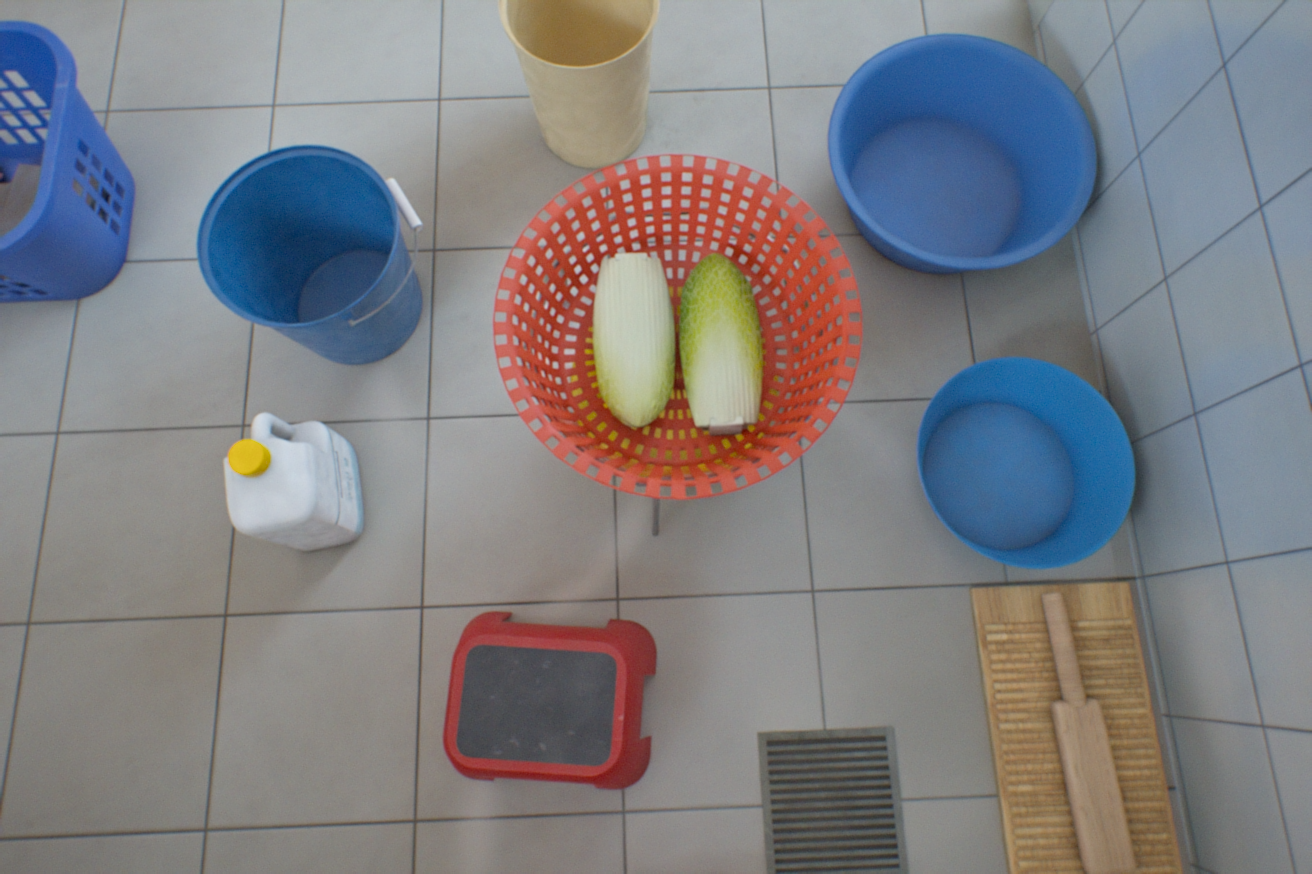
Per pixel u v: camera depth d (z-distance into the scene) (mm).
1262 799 1064
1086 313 1442
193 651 1291
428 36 1589
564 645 1131
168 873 1210
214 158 1519
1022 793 1226
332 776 1245
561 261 1157
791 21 1599
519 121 1540
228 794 1238
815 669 1287
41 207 1191
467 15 1601
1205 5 1112
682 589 1318
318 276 1451
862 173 1507
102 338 1427
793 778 1242
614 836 1224
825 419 1037
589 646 1130
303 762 1250
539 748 1096
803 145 1528
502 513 1349
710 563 1329
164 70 1568
